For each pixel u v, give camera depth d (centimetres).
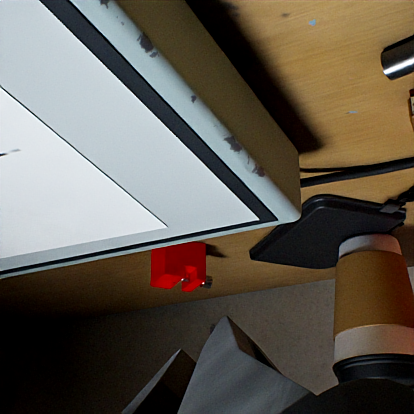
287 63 38.6
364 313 52.4
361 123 43.7
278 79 39.8
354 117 43.2
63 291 69.7
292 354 66.7
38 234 44.3
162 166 37.1
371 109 42.4
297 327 67.4
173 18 31.6
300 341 66.8
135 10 28.5
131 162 36.7
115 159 36.4
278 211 42.1
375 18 35.5
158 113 33.0
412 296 54.1
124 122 33.5
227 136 35.3
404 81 40.0
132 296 71.0
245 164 37.4
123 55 29.5
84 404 74.2
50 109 32.6
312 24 35.9
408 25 36.0
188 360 15.2
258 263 63.5
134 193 39.7
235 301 71.1
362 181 50.2
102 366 74.9
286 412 7.0
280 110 42.5
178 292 70.0
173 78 31.1
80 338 77.3
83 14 27.4
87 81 30.7
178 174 37.8
